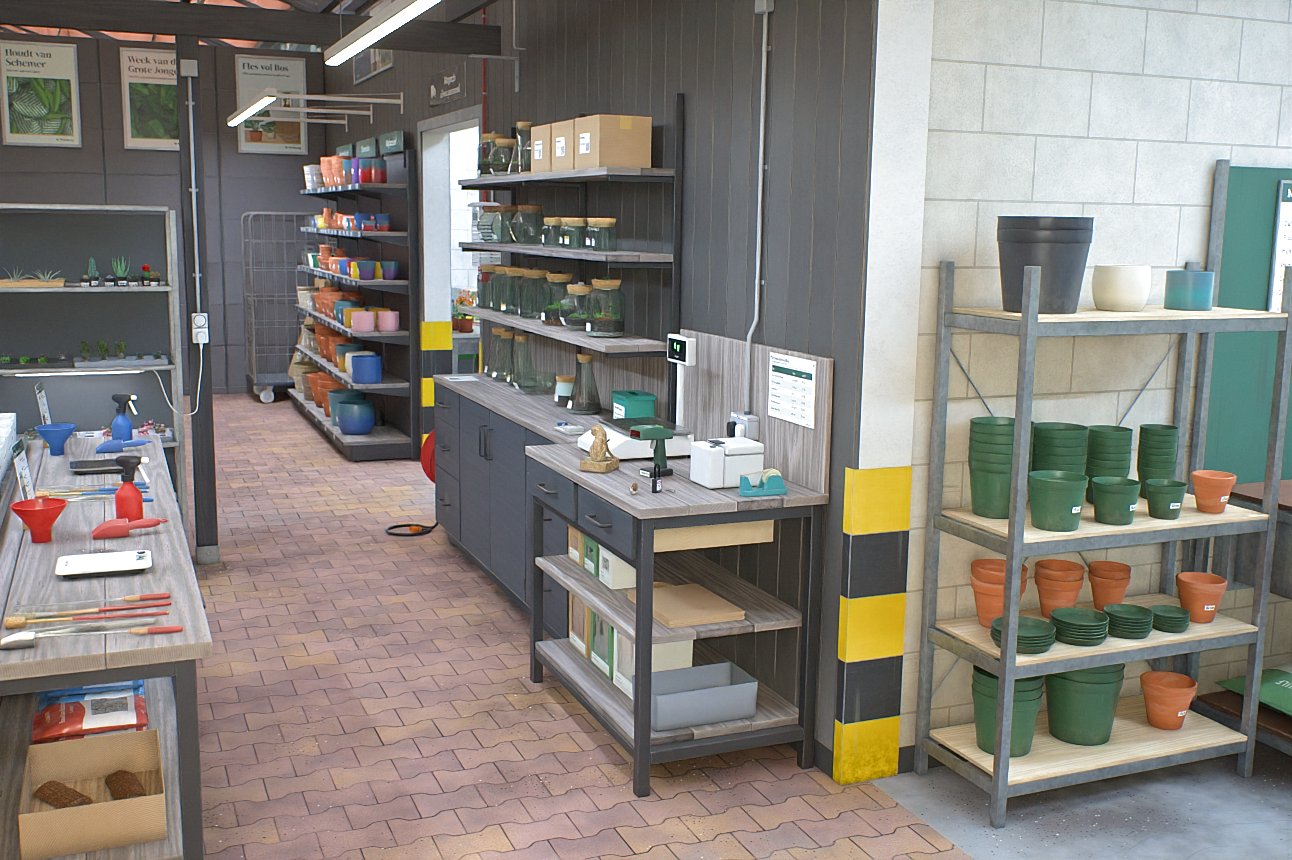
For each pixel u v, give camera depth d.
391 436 9.266
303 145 12.300
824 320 3.932
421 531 7.017
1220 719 4.252
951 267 3.803
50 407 6.103
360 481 8.412
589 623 4.586
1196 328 3.707
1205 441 4.303
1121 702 4.323
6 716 3.242
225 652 5.095
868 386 3.786
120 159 11.710
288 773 4.001
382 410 10.175
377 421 9.693
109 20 5.861
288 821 3.684
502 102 6.943
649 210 5.149
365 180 8.862
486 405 5.832
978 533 3.718
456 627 5.449
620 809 3.791
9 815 2.712
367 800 3.824
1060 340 4.047
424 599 5.840
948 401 3.917
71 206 5.605
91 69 11.505
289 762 4.081
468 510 6.235
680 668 4.168
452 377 6.670
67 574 2.820
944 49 3.720
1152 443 4.084
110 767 2.899
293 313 12.513
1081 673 3.899
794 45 4.021
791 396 4.087
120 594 2.734
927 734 4.039
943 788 3.964
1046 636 3.707
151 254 6.171
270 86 12.103
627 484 4.046
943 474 3.952
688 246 4.823
